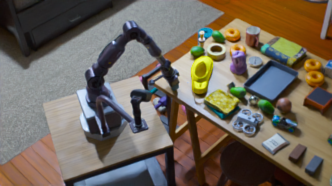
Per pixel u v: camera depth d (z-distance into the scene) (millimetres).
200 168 2803
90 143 2315
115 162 2222
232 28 2729
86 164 2223
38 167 3056
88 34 4059
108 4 4273
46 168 3046
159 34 4003
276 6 4214
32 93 3560
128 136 2334
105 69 2136
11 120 3367
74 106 2507
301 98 2349
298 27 3975
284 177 2765
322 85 2407
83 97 2300
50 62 3814
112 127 2311
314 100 2269
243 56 2446
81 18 4116
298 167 2050
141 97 1705
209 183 2894
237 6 4248
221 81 2470
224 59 2597
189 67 2565
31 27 3769
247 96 2380
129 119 1814
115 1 4408
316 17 4063
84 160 2241
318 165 2030
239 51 2465
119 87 2594
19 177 3006
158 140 2305
